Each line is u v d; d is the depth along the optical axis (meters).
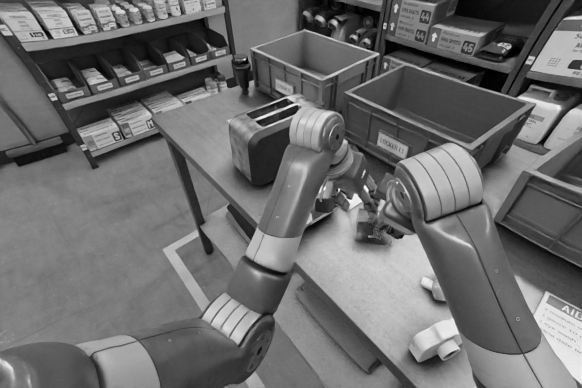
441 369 0.593
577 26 1.890
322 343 1.217
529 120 2.194
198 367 0.338
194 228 1.966
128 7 2.148
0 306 1.677
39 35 1.905
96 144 2.357
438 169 0.314
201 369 0.341
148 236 1.936
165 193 2.202
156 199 2.163
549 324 0.650
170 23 2.253
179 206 2.108
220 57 2.614
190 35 2.660
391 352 0.613
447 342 0.577
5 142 2.422
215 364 0.361
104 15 2.021
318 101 1.007
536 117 2.160
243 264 0.458
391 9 2.573
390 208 0.426
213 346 0.367
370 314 0.664
